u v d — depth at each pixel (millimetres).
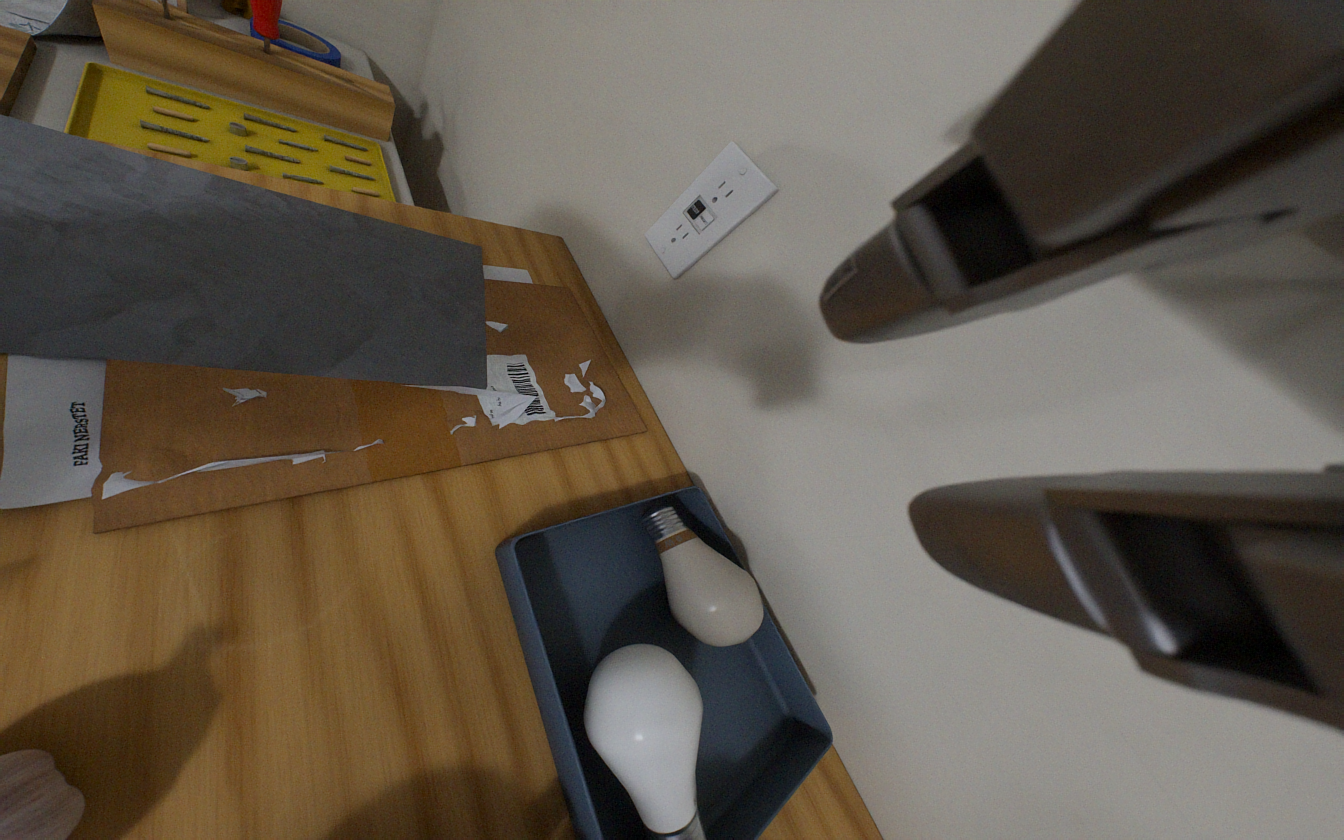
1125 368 173
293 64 549
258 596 182
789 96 277
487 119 644
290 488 208
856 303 76
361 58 780
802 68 270
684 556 264
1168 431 166
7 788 114
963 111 209
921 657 235
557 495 285
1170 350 165
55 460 176
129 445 188
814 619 282
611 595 259
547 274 435
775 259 291
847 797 258
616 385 377
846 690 268
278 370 239
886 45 233
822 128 262
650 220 383
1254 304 150
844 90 251
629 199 403
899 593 242
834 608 271
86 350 201
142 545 174
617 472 323
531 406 314
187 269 248
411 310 313
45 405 185
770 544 305
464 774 181
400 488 238
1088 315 181
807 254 273
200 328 232
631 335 411
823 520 274
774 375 295
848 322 81
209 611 172
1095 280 52
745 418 316
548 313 391
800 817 237
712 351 336
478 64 660
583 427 328
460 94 724
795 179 277
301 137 561
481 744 189
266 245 287
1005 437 203
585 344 390
